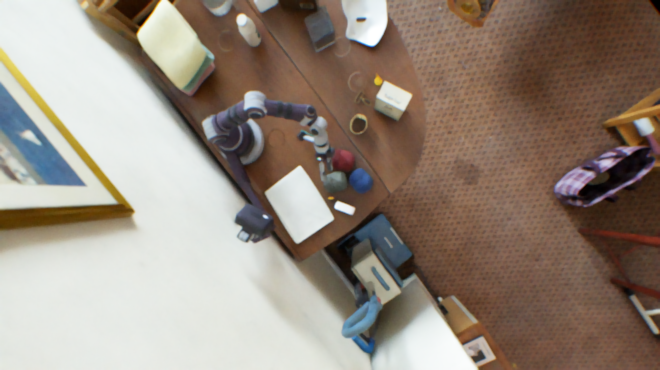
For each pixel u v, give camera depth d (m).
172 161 0.980
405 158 1.172
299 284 1.261
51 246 0.453
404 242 1.928
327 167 1.116
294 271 1.310
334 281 1.793
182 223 0.801
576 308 1.886
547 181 1.751
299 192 1.257
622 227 1.744
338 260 2.054
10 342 0.341
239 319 0.748
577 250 1.810
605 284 1.828
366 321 1.007
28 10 0.814
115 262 0.536
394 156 1.176
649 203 1.695
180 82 1.122
